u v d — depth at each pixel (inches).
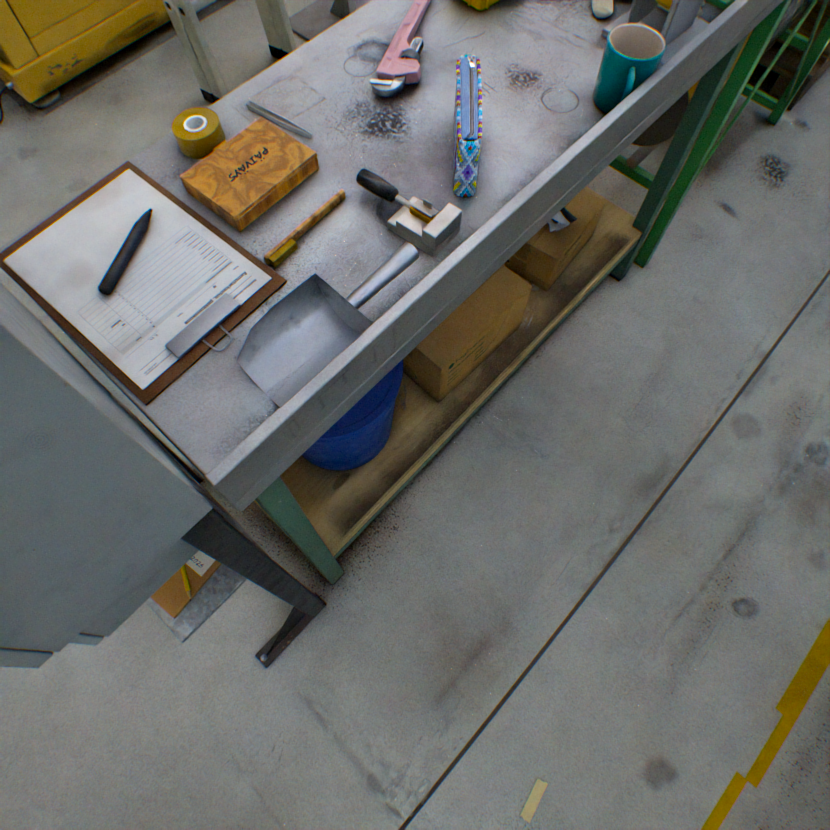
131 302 29.36
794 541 58.39
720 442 62.73
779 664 53.75
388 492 51.61
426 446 53.34
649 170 78.63
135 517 20.30
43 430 14.46
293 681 53.33
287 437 25.15
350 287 29.92
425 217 30.15
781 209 75.95
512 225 29.37
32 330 19.34
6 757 50.65
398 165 33.32
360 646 54.55
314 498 51.39
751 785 49.79
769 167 78.93
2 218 75.51
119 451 17.32
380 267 27.92
